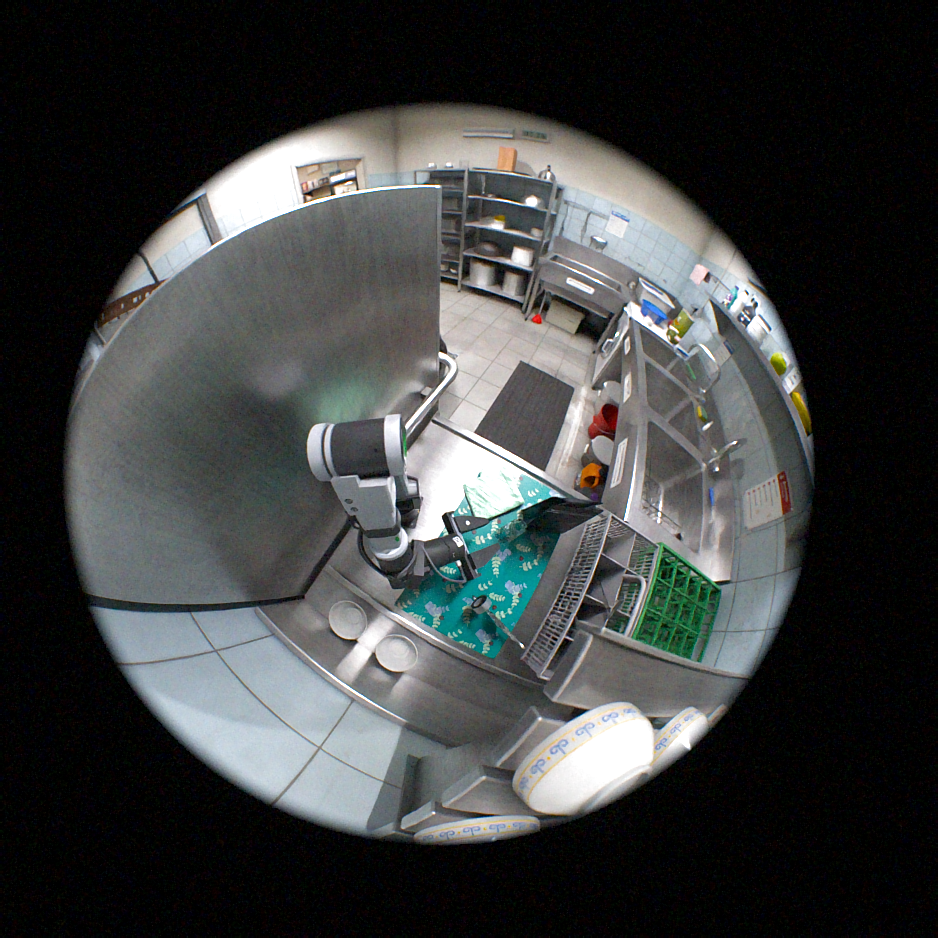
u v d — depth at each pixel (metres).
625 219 0.933
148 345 0.068
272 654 0.263
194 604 0.209
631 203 0.707
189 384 0.124
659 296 1.179
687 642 0.389
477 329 2.244
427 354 0.501
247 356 0.168
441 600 0.527
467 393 1.859
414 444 0.697
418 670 0.454
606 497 0.803
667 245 0.849
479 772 0.067
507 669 0.451
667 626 0.444
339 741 0.163
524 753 0.069
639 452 0.689
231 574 0.263
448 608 0.519
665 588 0.501
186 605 0.191
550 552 0.571
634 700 0.075
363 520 0.260
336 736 0.170
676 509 0.791
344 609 0.500
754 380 0.394
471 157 0.993
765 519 0.282
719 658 0.223
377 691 0.316
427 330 0.440
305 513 0.399
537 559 0.564
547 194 1.161
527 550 0.575
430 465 0.671
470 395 1.851
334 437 0.204
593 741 0.053
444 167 1.132
